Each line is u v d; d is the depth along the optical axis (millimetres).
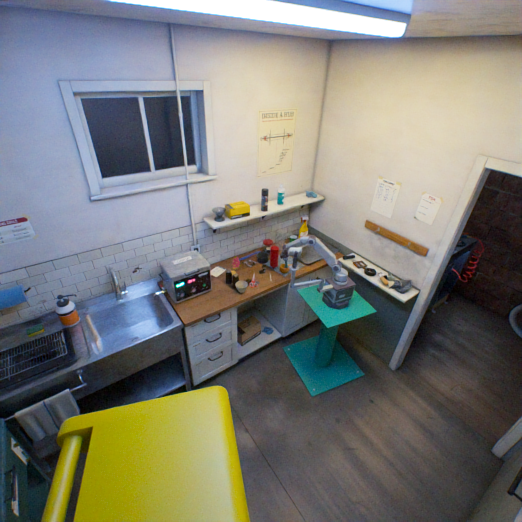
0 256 1844
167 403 1279
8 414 1747
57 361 1902
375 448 2390
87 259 2154
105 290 2350
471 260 3816
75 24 1555
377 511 2053
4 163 1650
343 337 3347
